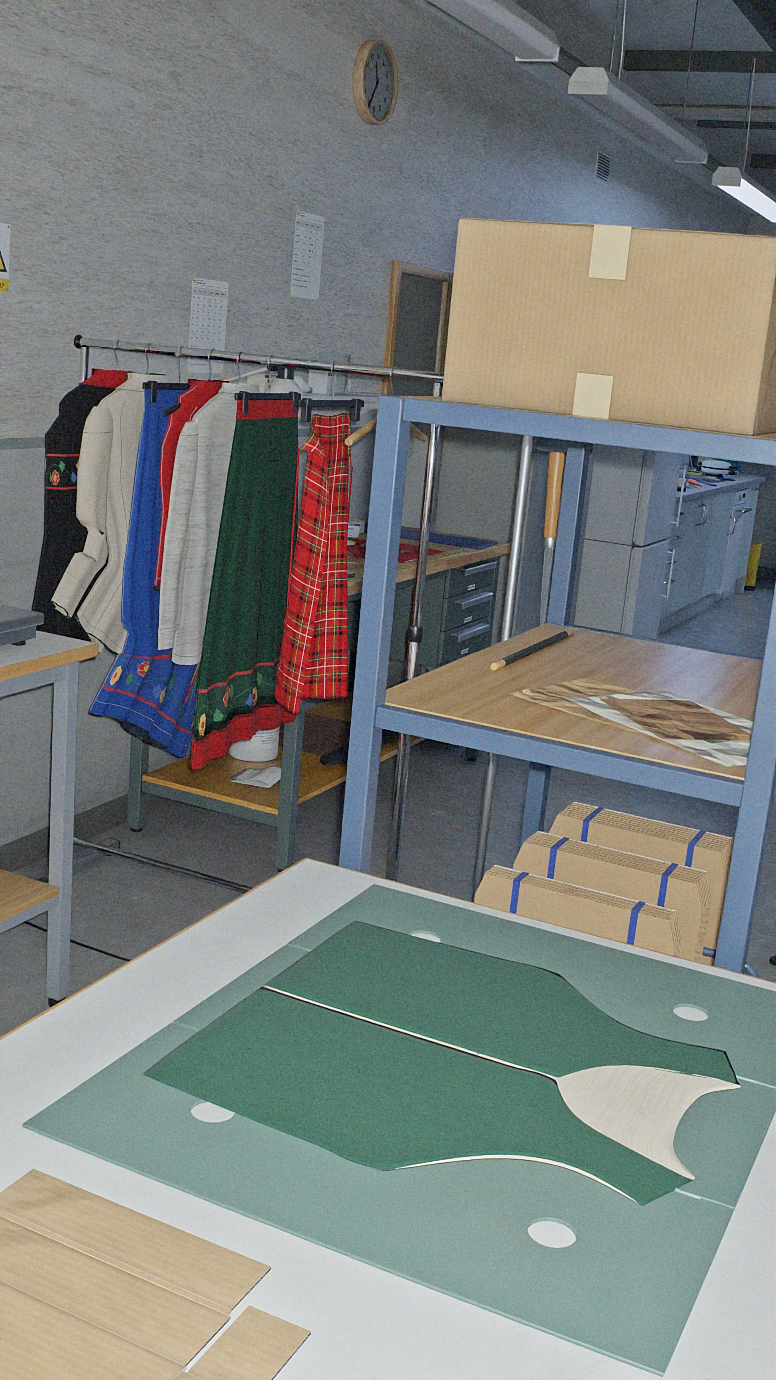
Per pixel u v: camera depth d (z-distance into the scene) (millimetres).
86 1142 1215
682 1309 1068
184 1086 1318
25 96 3503
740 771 1792
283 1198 1164
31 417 3767
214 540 3542
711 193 9795
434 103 5600
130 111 3891
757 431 1725
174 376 4335
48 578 3581
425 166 5635
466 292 1807
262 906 1775
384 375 3342
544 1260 1113
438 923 1756
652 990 1622
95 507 3509
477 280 1798
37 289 3689
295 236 4825
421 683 2099
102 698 3527
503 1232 1145
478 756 5676
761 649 8471
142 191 4011
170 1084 1319
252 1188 1173
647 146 8034
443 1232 1138
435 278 5853
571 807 2626
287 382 4004
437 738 1908
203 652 3435
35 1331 984
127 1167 1188
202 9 4096
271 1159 1218
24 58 3472
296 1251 1107
